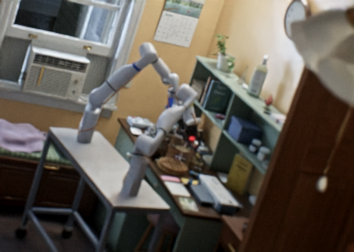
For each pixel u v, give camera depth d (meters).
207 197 4.471
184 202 4.384
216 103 5.257
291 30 1.561
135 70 4.684
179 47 5.731
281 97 4.766
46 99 5.537
